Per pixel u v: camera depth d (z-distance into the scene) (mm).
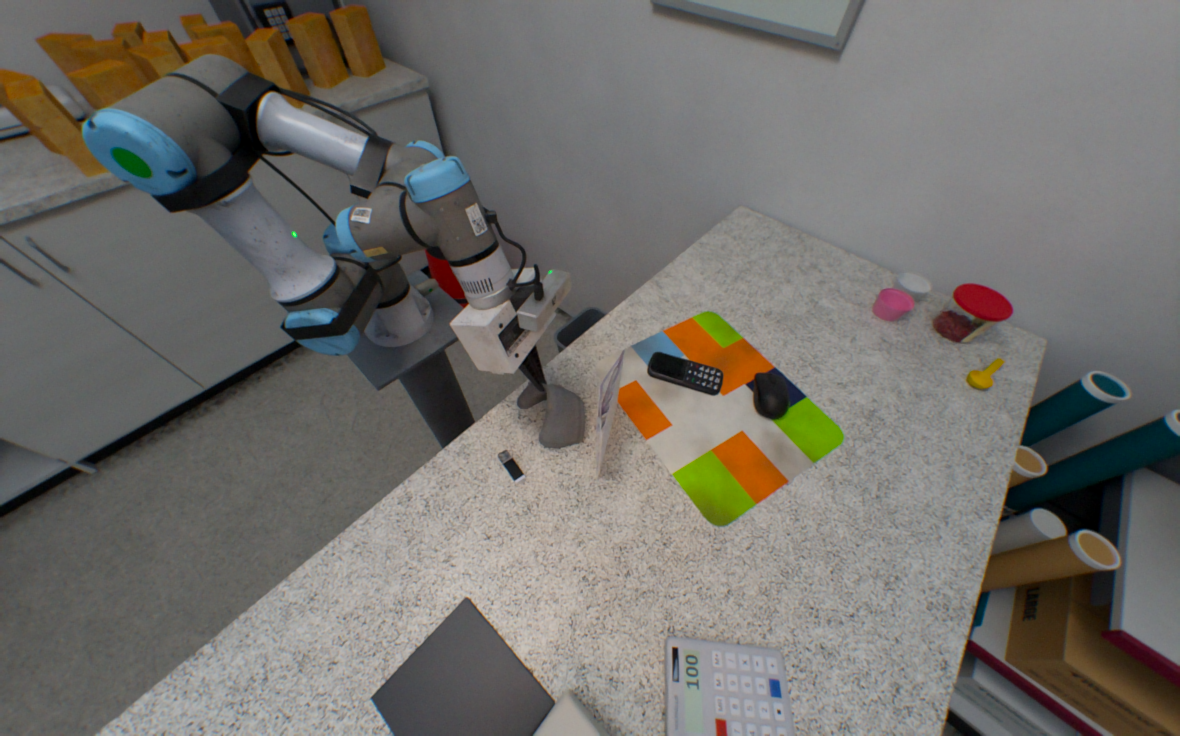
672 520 602
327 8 1520
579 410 647
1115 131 634
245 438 1654
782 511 614
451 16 1417
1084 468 805
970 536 600
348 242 446
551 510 606
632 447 670
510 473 630
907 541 593
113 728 452
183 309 1465
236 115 432
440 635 506
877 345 817
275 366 1869
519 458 654
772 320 851
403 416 1732
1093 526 987
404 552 567
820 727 468
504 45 1338
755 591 549
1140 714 758
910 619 534
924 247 894
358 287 580
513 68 1371
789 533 595
